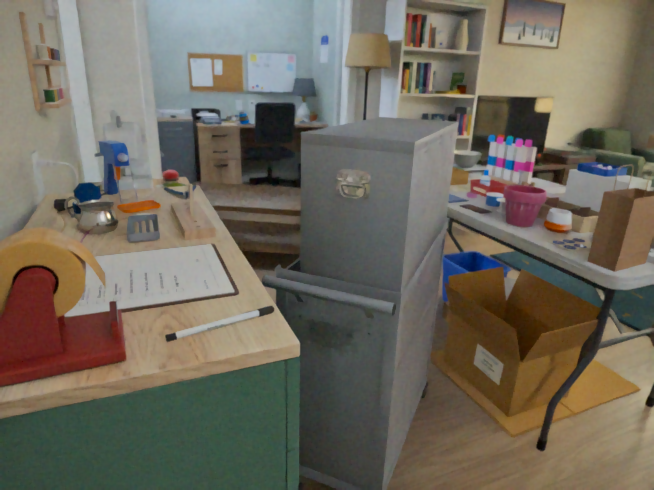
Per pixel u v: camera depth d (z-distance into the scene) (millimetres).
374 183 974
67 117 1875
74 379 470
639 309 2579
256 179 5142
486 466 1494
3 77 971
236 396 541
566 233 1510
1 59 970
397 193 960
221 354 522
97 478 504
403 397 1327
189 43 4697
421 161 1002
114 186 1178
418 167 983
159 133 4400
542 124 4282
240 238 3067
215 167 4626
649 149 4736
